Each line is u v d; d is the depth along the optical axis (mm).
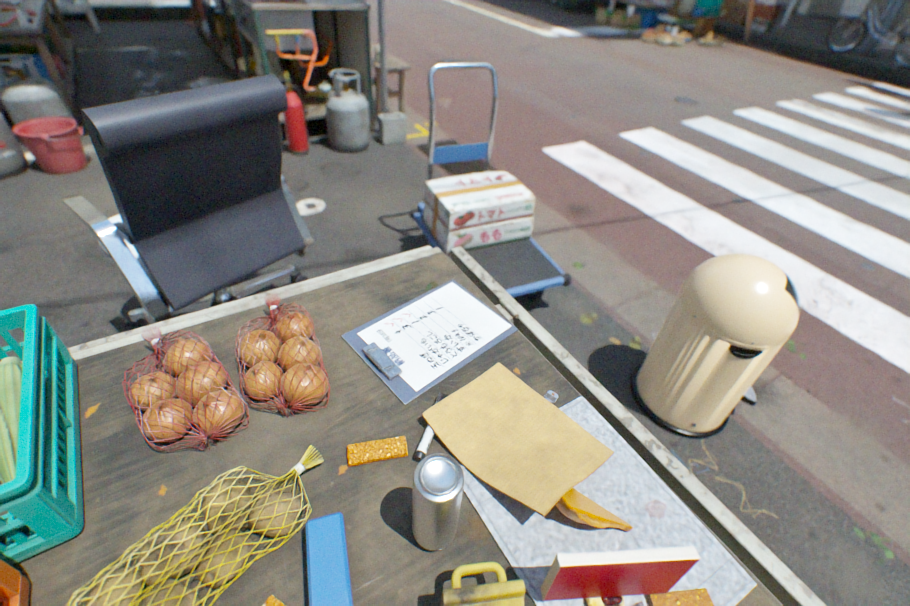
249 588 598
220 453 735
